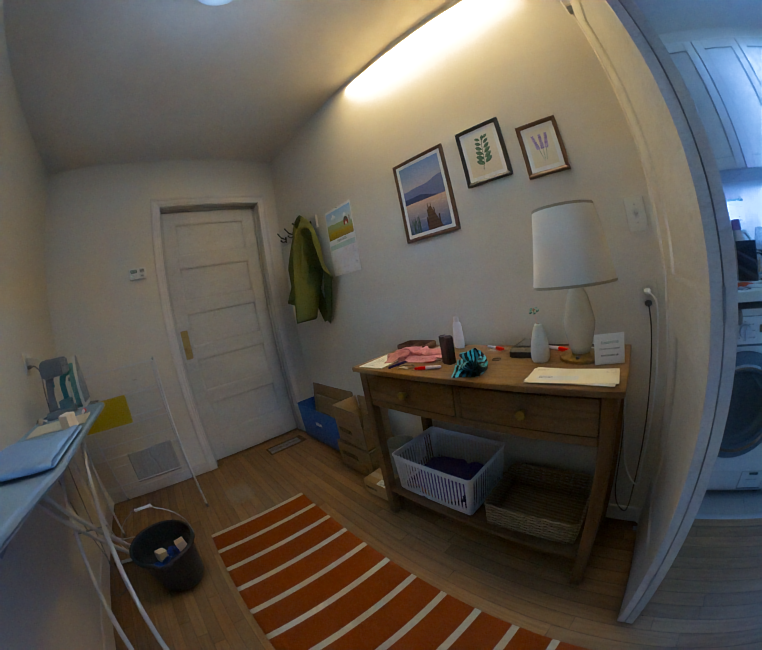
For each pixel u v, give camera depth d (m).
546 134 0.833
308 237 1.879
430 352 1.203
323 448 2.106
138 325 1.628
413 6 0.900
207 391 2.026
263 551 1.071
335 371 2.162
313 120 1.775
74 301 1.304
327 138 1.704
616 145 0.677
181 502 1.443
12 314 0.675
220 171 2.034
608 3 0.241
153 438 1.621
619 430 0.787
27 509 0.205
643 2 0.365
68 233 1.250
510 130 0.929
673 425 0.564
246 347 2.275
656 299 0.648
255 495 1.553
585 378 0.626
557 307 0.970
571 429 0.641
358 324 1.840
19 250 0.760
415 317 1.488
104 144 1.185
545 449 1.083
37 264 1.008
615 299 0.809
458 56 0.962
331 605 0.768
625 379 0.561
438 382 0.915
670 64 0.225
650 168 0.555
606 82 0.615
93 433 1.137
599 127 0.697
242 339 2.253
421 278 1.409
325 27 0.979
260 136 1.878
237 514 1.361
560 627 0.484
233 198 2.112
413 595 0.785
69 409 0.765
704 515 0.566
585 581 0.621
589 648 0.358
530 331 1.065
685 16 0.446
